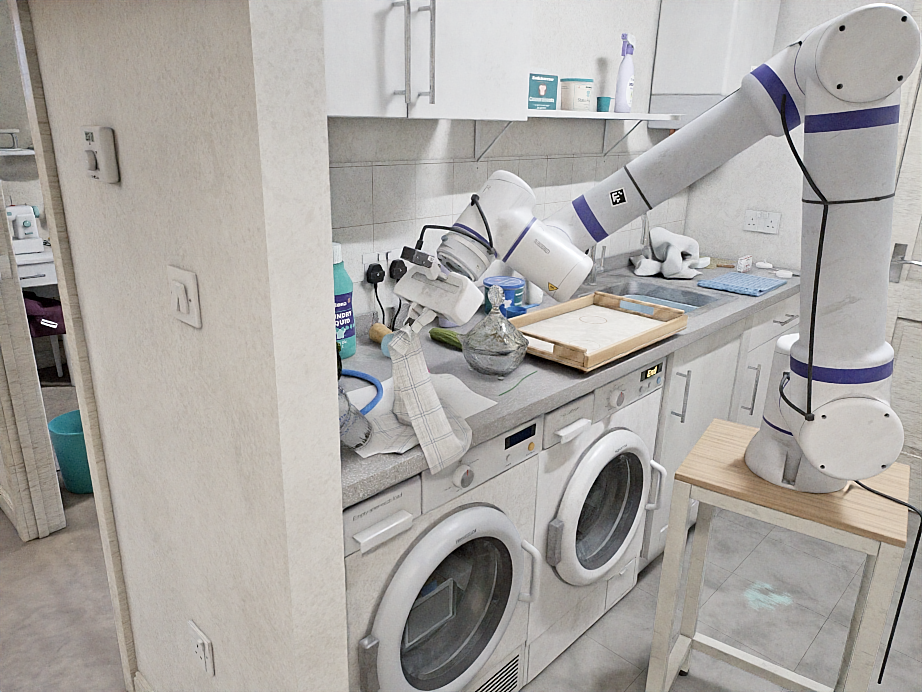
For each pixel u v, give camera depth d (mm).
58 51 1203
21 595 2134
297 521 999
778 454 1374
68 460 2629
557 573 1817
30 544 2380
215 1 814
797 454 1354
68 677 1835
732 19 2370
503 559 1536
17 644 1943
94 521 2519
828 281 1101
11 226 3699
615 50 2405
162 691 1629
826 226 1080
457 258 1172
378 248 1817
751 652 1982
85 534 2442
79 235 1341
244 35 787
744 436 1585
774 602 2190
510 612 1574
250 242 881
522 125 2136
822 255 1097
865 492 1359
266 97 808
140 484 1413
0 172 3607
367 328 1841
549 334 1797
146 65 978
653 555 2372
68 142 1269
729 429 1619
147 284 1154
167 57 928
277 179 844
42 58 1267
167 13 902
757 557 2414
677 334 1923
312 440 983
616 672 1895
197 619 1344
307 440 977
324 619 1089
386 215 1810
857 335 1107
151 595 1526
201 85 881
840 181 1048
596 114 2001
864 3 2471
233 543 1136
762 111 1174
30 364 2271
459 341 1731
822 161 1059
